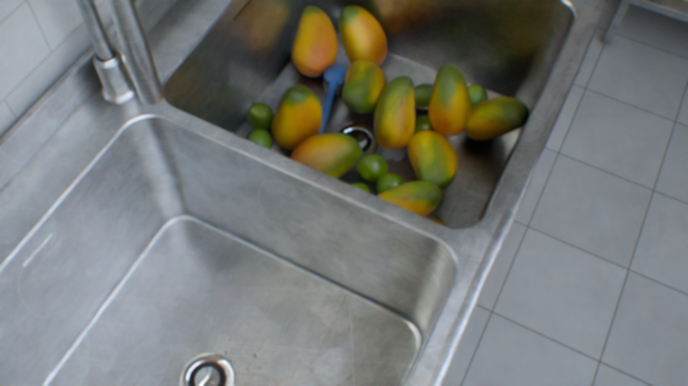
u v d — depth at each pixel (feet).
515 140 4.628
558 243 6.512
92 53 3.468
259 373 3.742
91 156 3.369
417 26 4.722
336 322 3.909
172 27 3.851
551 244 6.505
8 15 2.954
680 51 7.891
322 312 3.939
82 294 3.701
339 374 3.748
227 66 4.200
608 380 5.813
